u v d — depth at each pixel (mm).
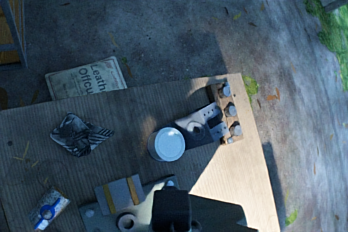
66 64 1157
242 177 558
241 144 576
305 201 1998
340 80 2976
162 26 1523
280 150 1907
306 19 2761
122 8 1391
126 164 422
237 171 553
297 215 1902
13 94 989
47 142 357
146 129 455
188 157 492
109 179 400
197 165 499
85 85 1088
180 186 469
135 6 1444
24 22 1037
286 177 1894
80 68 1108
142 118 456
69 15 1205
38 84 1064
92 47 1249
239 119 588
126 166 421
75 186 367
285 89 2113
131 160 428
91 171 386
